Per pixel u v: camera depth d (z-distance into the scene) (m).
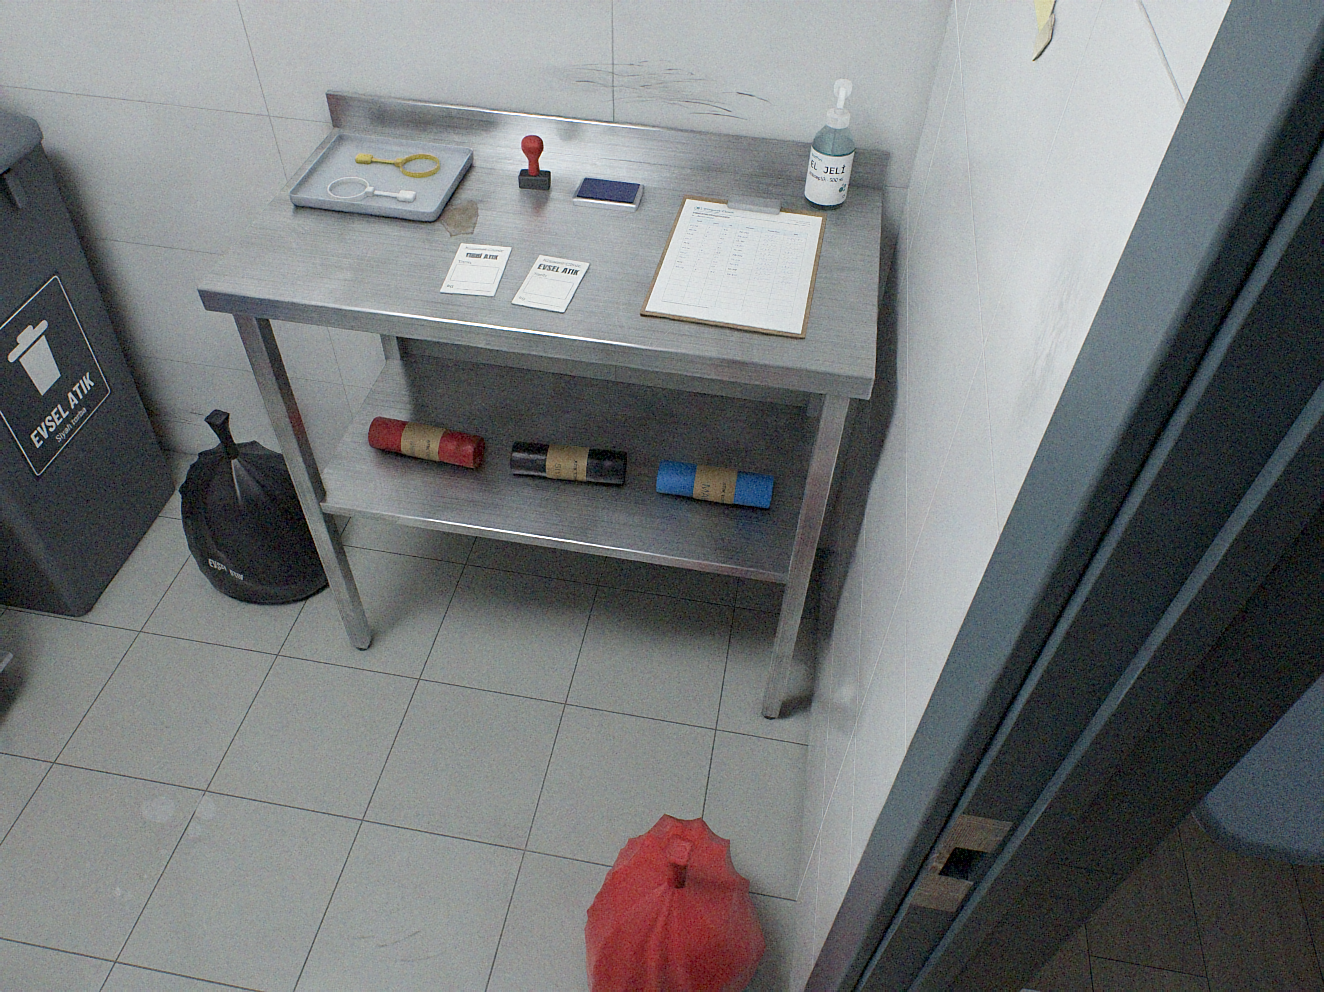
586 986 1.577
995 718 0.584
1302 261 0.337
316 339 2.024
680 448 1.793
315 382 2.116
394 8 1.496
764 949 1.532
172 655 1.980
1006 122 0.845
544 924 1.642
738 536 1.652
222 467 1.905
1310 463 0.383
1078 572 0.482
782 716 1.924
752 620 2.079
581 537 1.641
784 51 1.442
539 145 1.475
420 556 2.173
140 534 2.174
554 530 1.650
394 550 2.183
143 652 1.983
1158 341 0.385
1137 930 1.662
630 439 1.806
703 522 1.671
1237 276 0.355
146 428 2.127
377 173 1.540
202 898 1.655
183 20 1.570
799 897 1.629
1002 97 0.880
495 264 1.382
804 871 1.610
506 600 2.097
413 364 1.935
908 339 1.285
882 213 1.601
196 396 2.216
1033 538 0.516
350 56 1.565
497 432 1.809
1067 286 0.586
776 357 1.262
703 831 1.461
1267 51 0.327
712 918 1.375
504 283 1.356
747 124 1.532
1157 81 0.483
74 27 1.612
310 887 1.673
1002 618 0.554
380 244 1.413
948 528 0.837
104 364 1.952
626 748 1.867
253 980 1.570
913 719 0.868
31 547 1.852
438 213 1.458
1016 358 0.686
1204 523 0.431
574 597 2.108
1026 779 0.609
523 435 1.805
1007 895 0.703
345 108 1.616
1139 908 1.687
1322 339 0.356
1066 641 0.505
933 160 1.298
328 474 1.724
